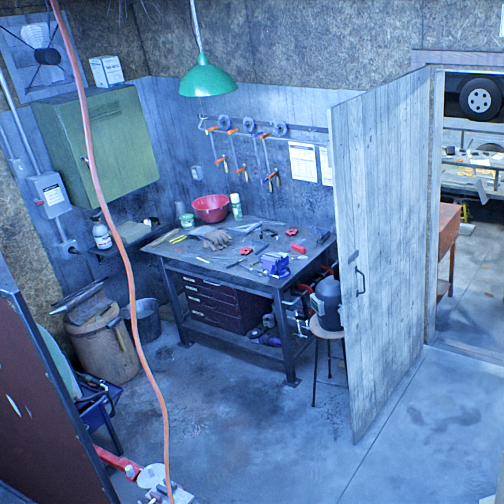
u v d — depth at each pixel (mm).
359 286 2690
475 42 2732
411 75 2667
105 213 921
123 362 3691
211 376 3757
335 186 2259
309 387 3619
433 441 3171
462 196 5619
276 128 3572
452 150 6236
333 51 3137
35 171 3300
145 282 4322
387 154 2629
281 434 3267
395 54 2966
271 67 3399
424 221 3318
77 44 3394
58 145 3264
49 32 3141
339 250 2431
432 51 2819
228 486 2956
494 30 2661
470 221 5770
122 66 3719
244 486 2952
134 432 3331
